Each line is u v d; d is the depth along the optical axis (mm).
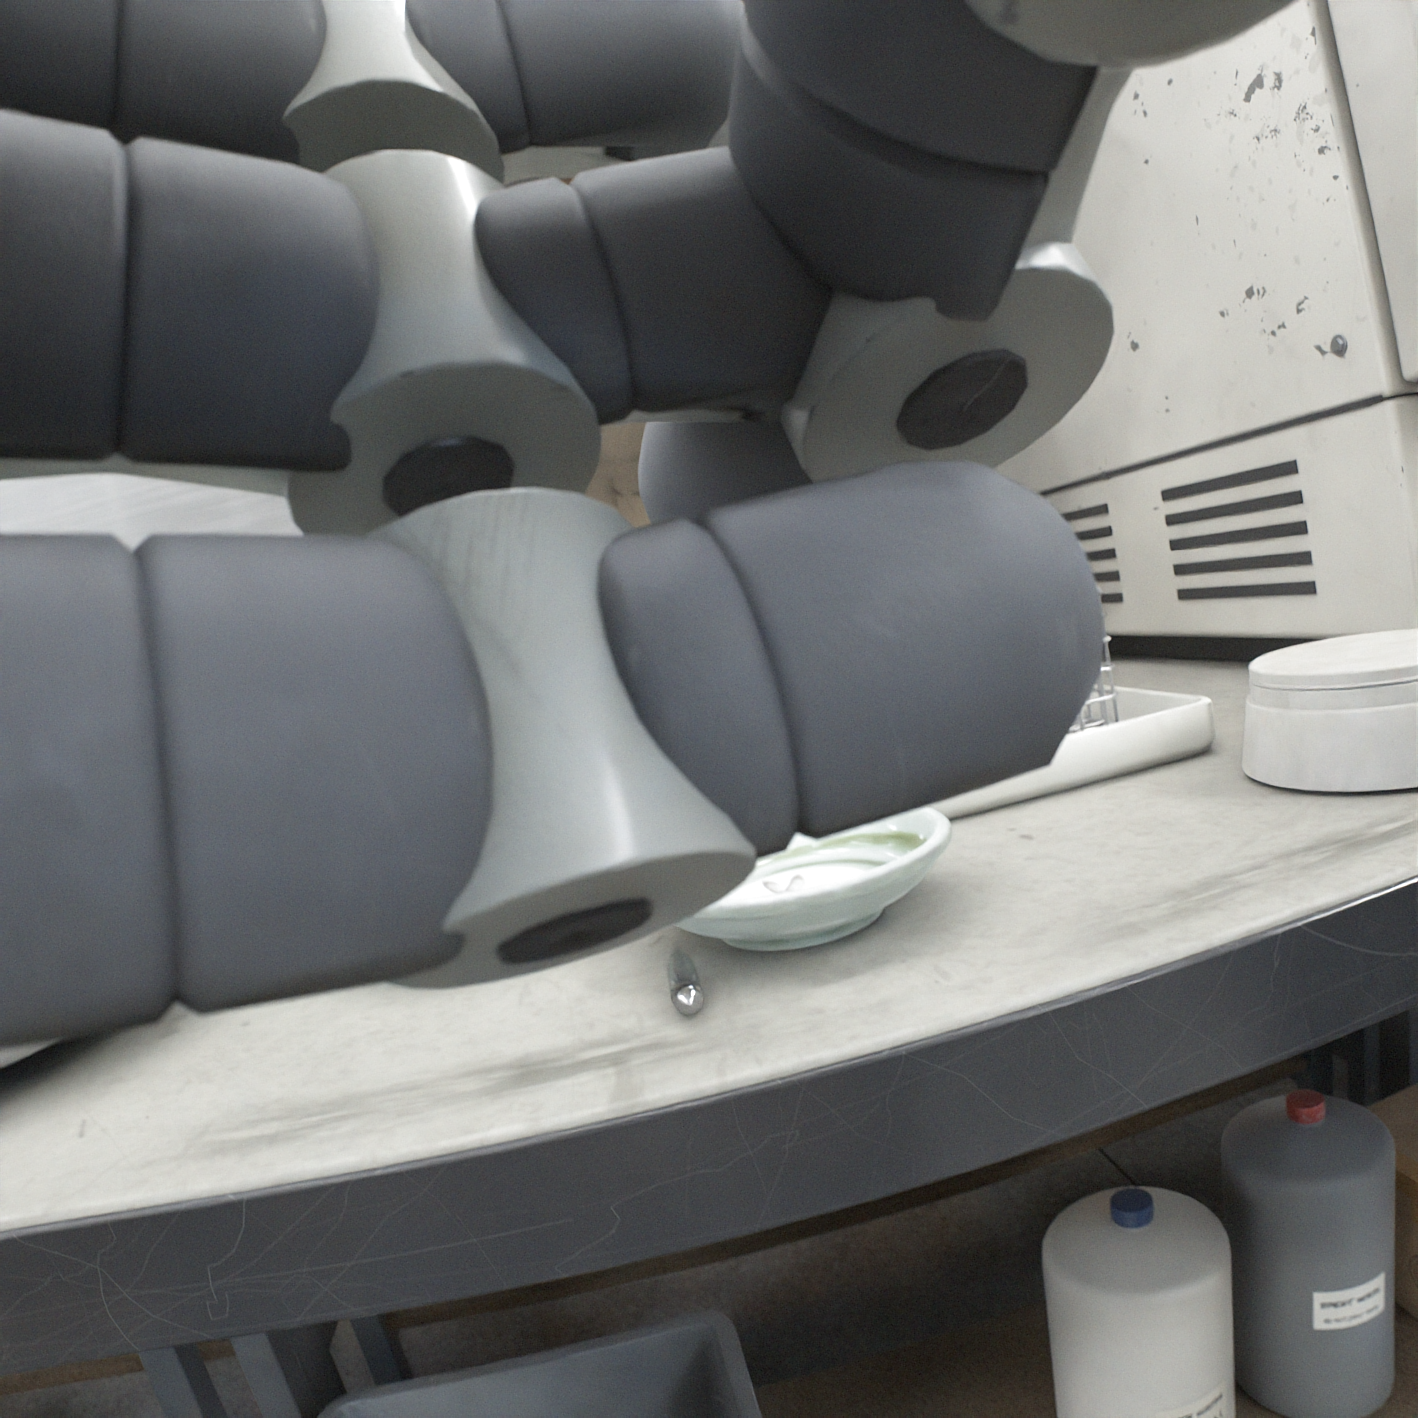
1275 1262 727
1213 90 443
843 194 53
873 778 51
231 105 61
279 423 52
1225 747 384
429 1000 284
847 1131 200
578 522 52
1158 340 553
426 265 56
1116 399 616
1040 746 55
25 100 54
